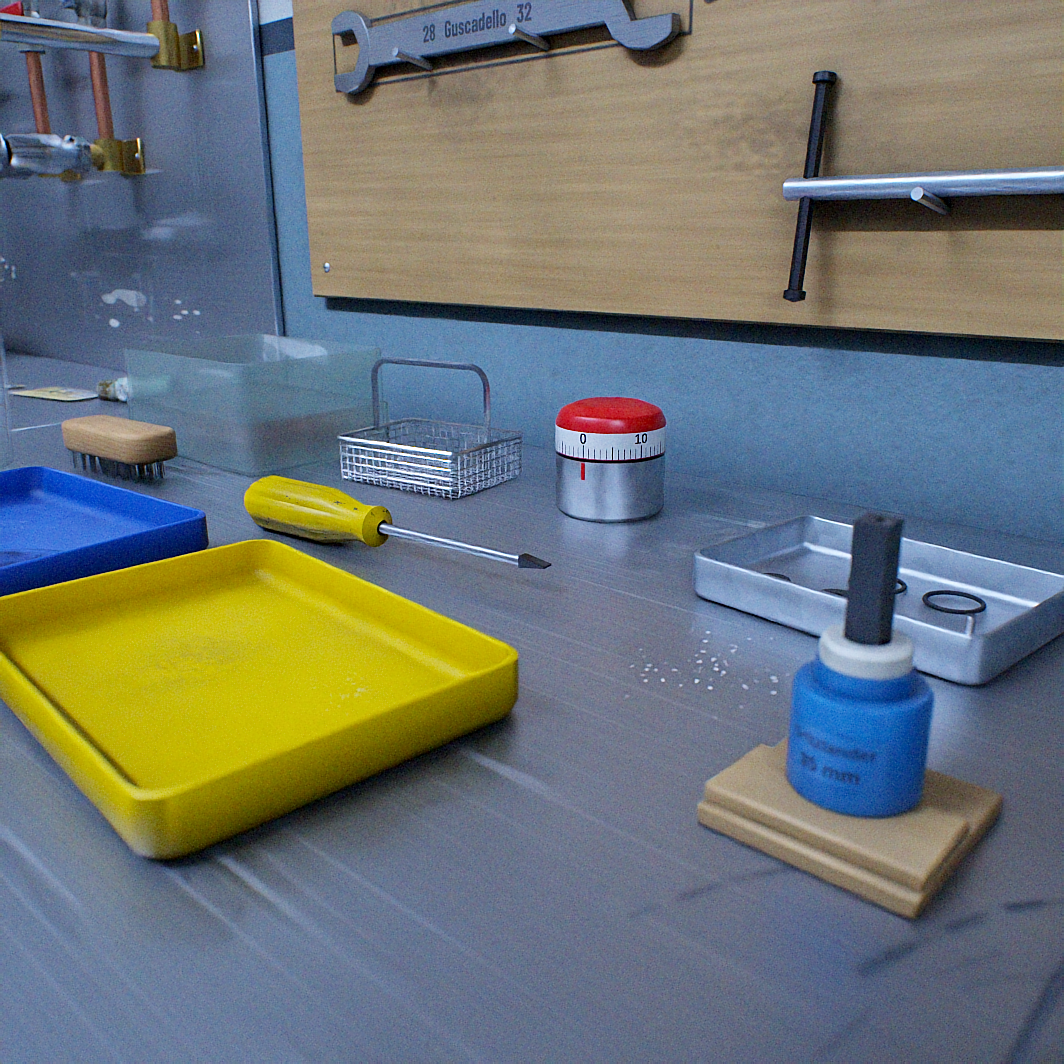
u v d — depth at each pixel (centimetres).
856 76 50.0
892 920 22.7
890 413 54.1
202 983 21.1
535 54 63.4
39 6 108.2
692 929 22.5
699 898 23.6
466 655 34.3
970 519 52.4
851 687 24.4
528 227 67.1
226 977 21.2
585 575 45.6
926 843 23.7
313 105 79.6
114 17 98.1
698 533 51.6
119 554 44.7
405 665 35.6
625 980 21.0
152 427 63.5
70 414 87.6
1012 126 45.7
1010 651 34.8
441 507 57.0
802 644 37.8
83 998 20.7
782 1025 19.8
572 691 34.2
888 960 21.5
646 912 23.1
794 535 47.3
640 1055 19.1
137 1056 19.2
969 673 33.8
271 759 25.9
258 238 89.7
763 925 22.6
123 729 31.3
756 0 52.7
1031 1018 20.0
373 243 78.4
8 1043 19.6
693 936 22.3
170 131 95.8
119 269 109.2
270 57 84.1
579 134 62.5
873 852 23.4
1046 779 28.4
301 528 49.9
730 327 59.6
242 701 33.0
